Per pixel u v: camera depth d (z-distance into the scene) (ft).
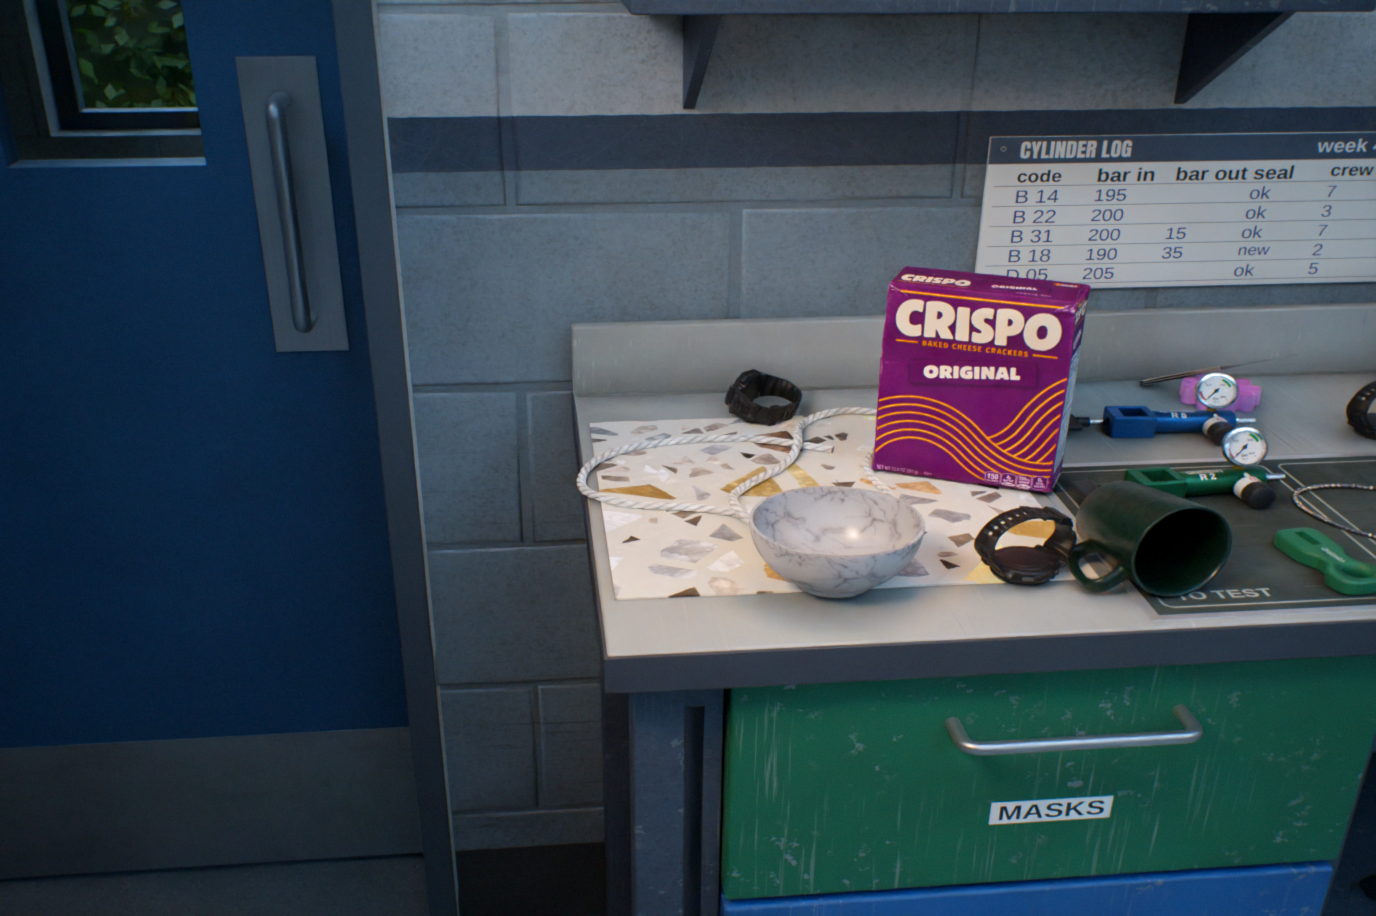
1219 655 3.600
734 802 3.763
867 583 3.553
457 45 4.518
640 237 4.888
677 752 3.704
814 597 3.686
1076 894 4.062
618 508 4.163
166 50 17.463
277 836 6.594
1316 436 4.733
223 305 5.355
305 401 5.576
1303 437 4.724
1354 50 4.833
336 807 6.549
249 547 5.860
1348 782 3.963
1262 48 4.796
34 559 5.782
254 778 6.421
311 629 6.080
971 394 4.194
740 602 3.659
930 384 4.228
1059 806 3.887
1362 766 3.939
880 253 5.006
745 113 4.720
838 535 3.856
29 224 5.135
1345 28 4.794
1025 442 4.193
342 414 5.619
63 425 5.518
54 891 6.535
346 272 5.344
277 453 5.670
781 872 3.901
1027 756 3.793
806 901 3.979
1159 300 5.206
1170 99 4.847
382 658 6.189
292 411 5.590
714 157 4.780
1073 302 3.971
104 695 6.130
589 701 5.807
